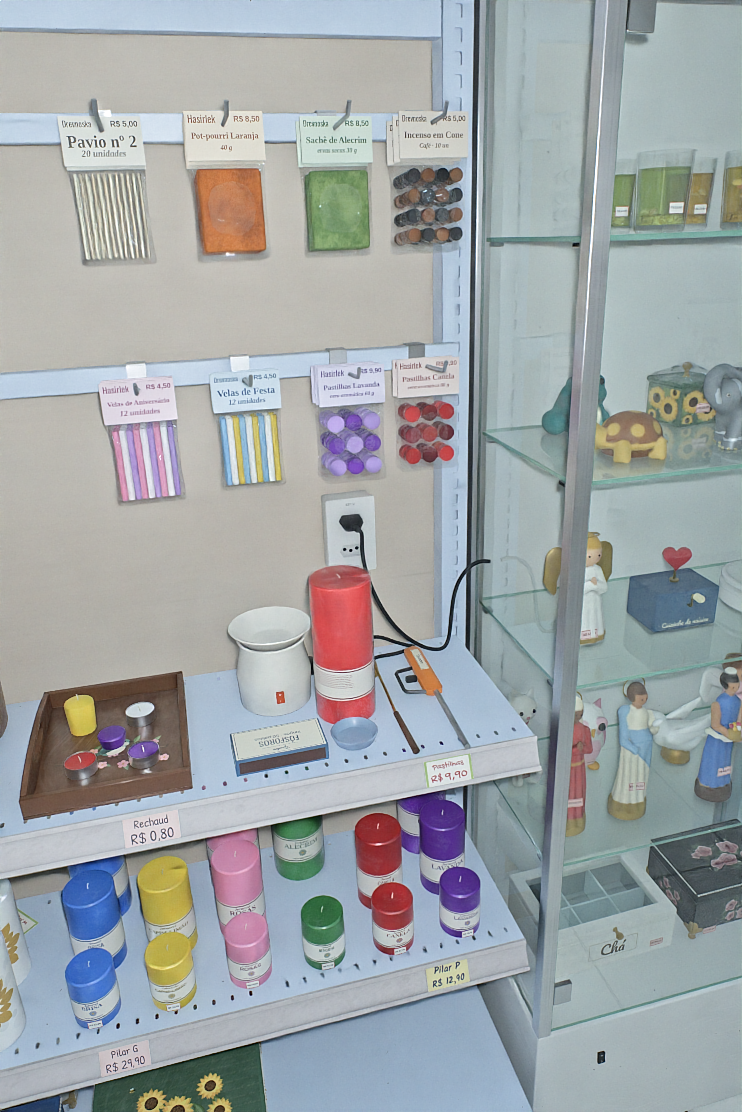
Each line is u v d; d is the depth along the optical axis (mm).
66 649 1180
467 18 969
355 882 1259
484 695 1111
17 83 920
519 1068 1343
